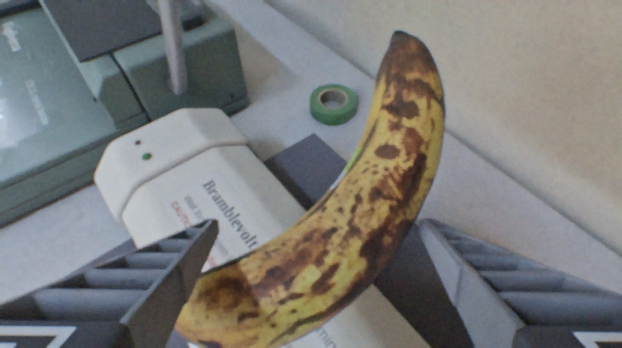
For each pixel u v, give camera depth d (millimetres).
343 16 508
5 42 459
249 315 109
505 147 395
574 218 370
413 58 154
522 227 348
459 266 96
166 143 290
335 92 453
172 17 292
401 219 123
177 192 264
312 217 124
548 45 306
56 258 335
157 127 301
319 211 125
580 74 297
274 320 109
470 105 405
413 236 293
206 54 365
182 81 338
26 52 444
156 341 85
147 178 272
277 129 435
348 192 125
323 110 427
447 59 399
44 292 84
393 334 210
